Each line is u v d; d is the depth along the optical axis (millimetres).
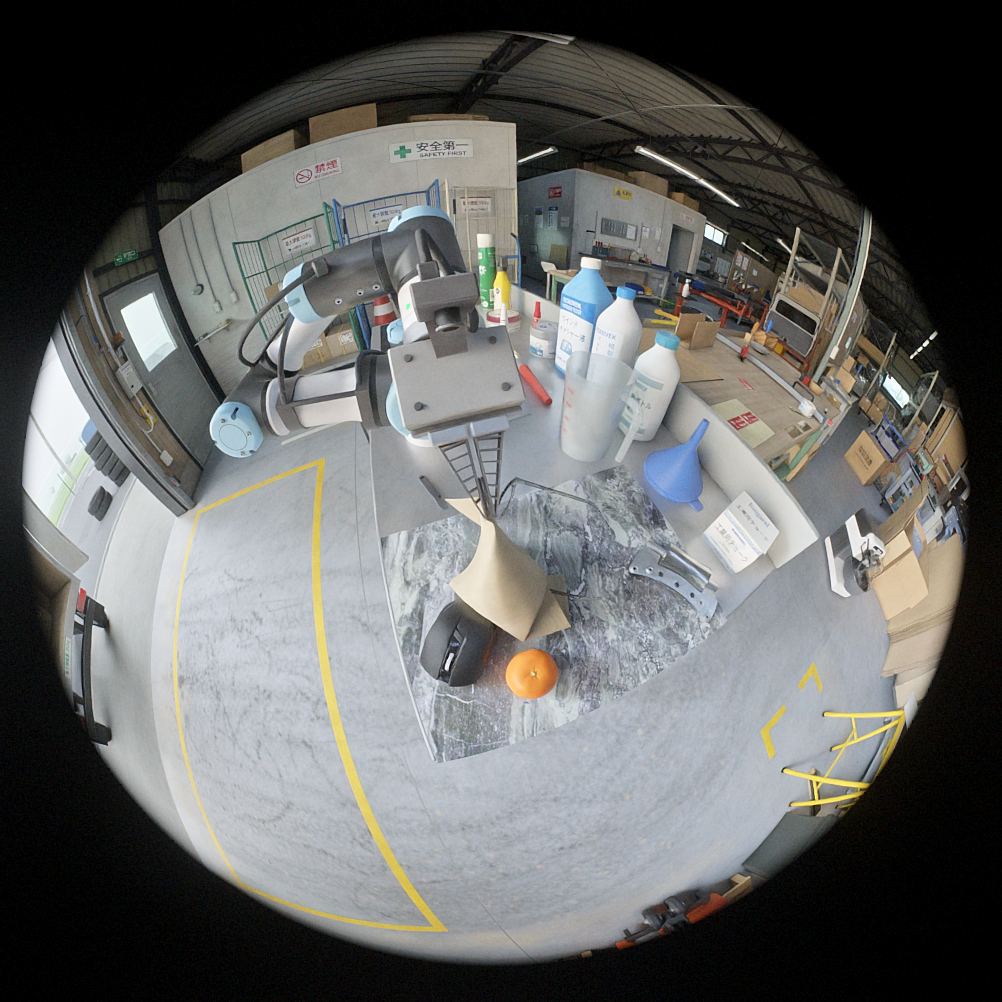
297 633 1015
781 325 2932
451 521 383
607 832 484
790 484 1468
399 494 414
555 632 290
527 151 3027
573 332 512
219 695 735
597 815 549
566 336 539
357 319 2166
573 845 464
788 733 524
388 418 286
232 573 1172
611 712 827
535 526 375
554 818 563
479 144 1155
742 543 282
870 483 1406
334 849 370
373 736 777
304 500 1486
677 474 380
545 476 428
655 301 4465
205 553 1238
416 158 1161
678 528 364
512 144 1194
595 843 455
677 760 643
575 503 395
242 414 222
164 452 1203
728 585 302
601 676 256
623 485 413
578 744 761
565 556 347
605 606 305
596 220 3134
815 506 1326
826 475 1526
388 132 820
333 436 1836
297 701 821
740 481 358
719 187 2458
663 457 402
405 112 1180
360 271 165
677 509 384
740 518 282
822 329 2388
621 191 2628
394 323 345
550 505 394
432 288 117
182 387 1434
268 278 1518
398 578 333
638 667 257
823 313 2053
